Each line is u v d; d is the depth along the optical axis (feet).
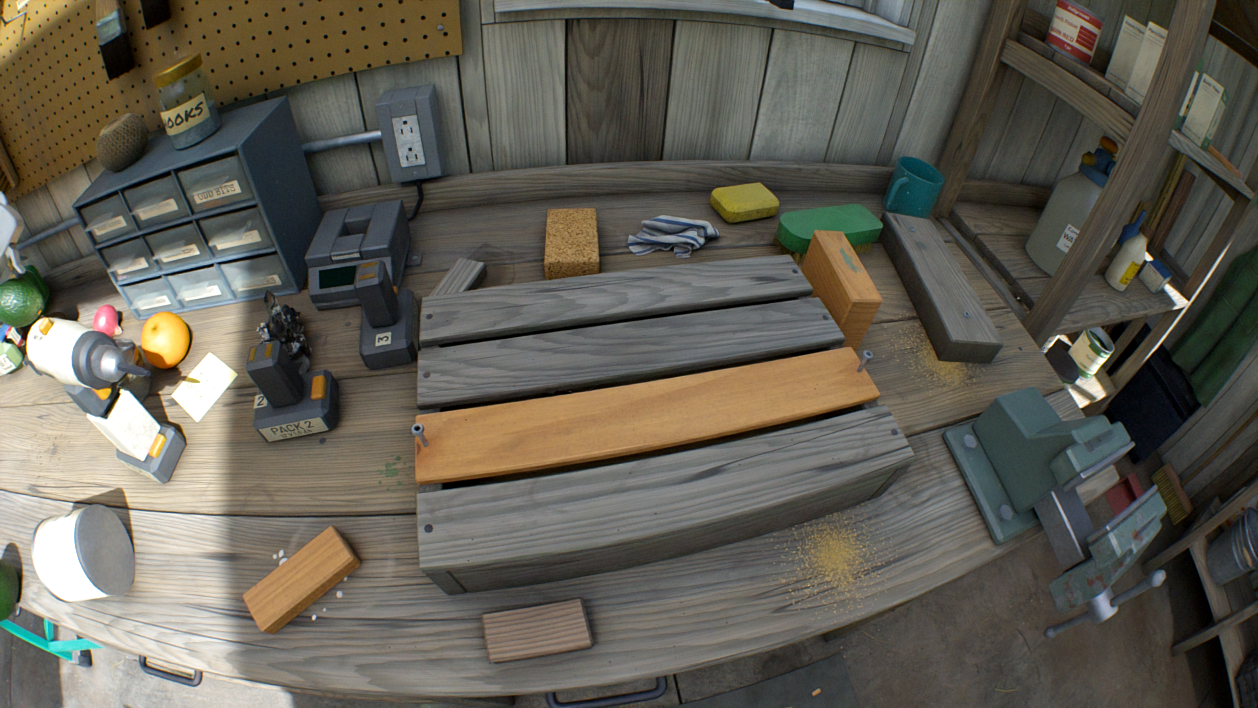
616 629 1.087
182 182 1.314
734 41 1.970
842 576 1.185
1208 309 3.565
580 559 1.060
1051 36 1.627
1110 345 3.184
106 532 0.853
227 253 1.592
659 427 1.224
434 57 1.719
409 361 1.577
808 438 1.217
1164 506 0.830
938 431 1.515
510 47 1.834
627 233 2.140
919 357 1.745
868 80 2.181
